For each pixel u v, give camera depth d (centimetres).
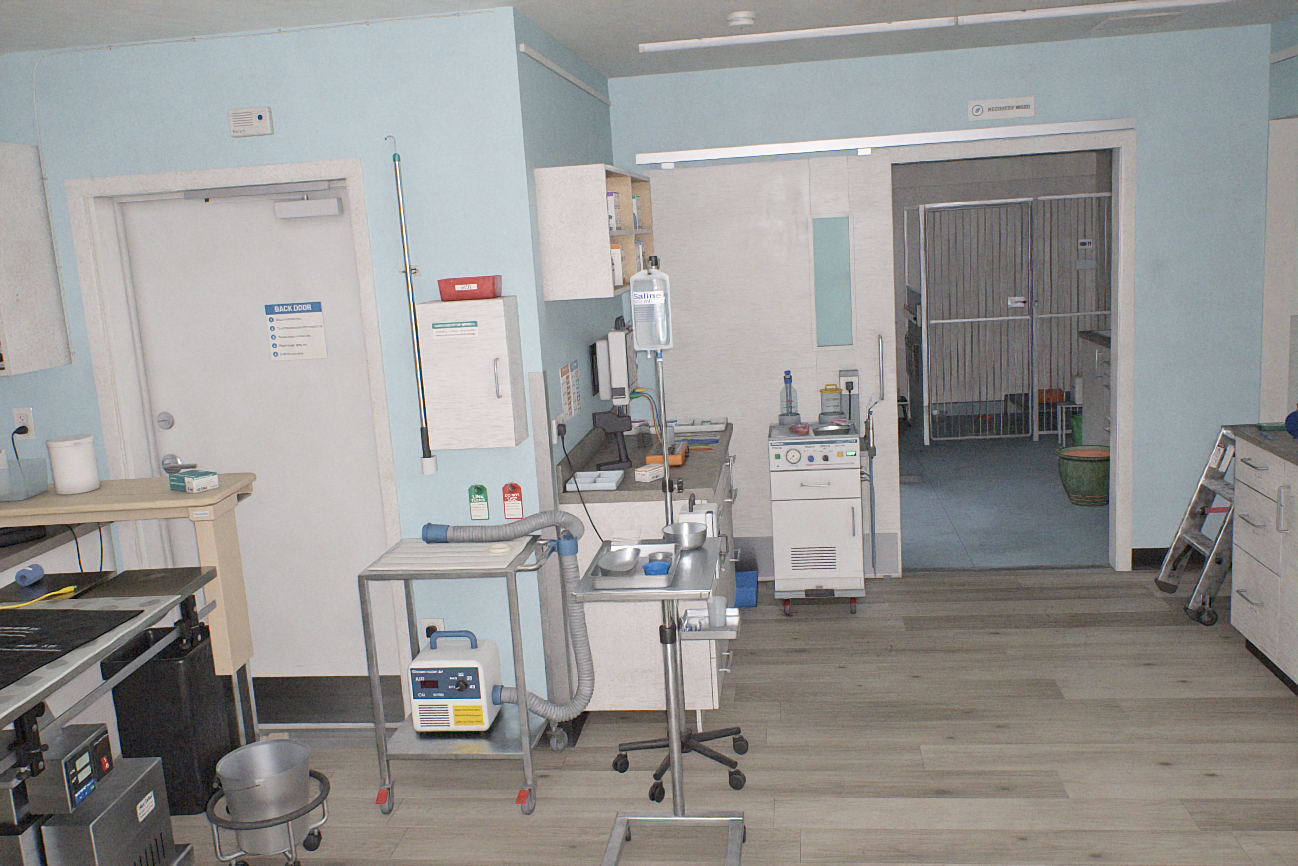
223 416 414.9
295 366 408.0
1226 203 523.1
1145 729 391.0
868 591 553.1
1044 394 872.9
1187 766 363.8
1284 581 400.9
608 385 463.8
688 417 566.7
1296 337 530.2
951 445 882.8
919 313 881.1
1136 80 518.1
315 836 346.7
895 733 400.2
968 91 527.7
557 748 399.4
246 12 344.6
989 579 559.2
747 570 577.6
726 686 450.5
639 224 483.4
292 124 377.0
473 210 375.0
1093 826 332.5
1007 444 872.9
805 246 544.2
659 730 414.9
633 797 367.2
